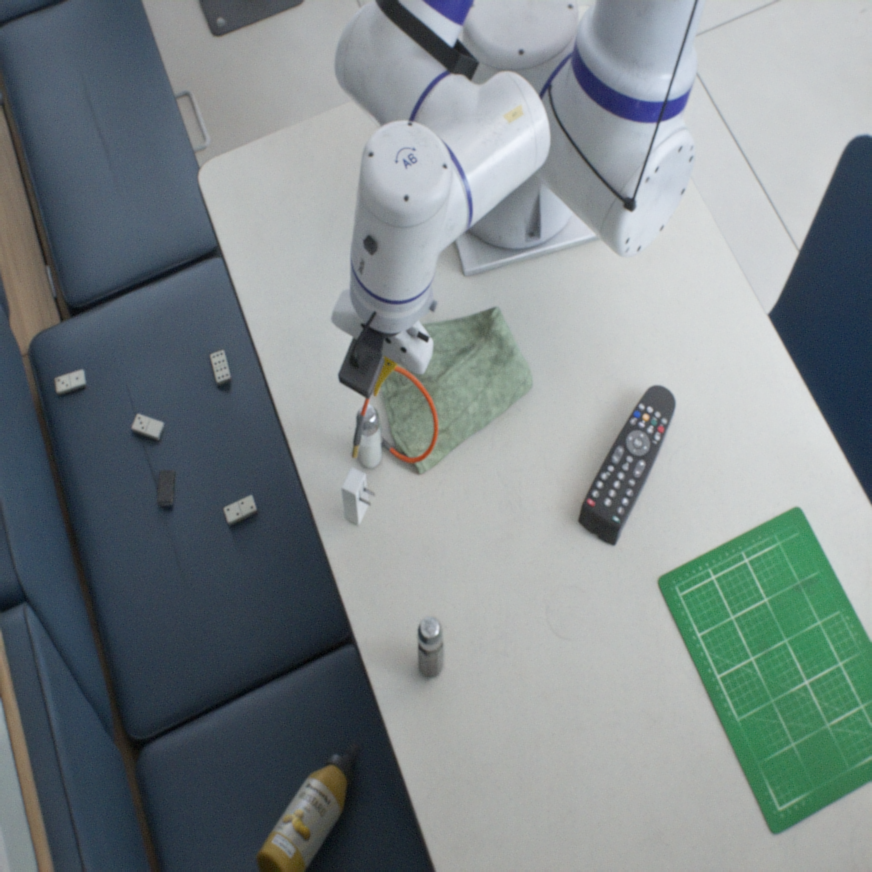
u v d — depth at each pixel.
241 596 2.103
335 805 1.906
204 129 2.586
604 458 1.863
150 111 2.536
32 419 2.127
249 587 2.110
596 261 2.007
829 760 1.671
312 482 1.854
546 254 2.014
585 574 1.788
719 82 3.157
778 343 1.939
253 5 3.278
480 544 1.809
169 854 1.936
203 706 2.037
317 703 2.025
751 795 1.656
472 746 1.689
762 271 2.923
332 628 2.081
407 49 1.566
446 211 1.486
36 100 2.552
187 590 2.110
